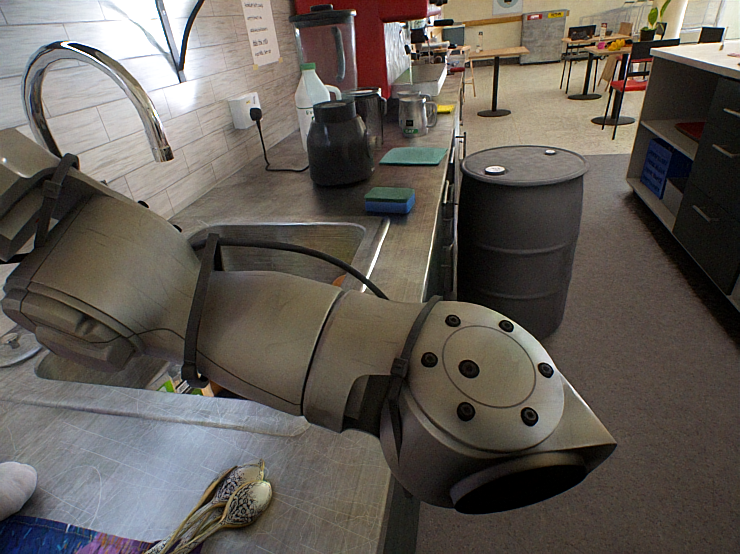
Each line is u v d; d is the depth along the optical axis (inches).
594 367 65.93
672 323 72.72
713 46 94.47
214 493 14.79
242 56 49.67
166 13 36.97
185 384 27.26
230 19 47.00
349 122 38.99
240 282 8.10
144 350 8.10
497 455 6.15
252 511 13.80
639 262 89.77
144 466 16.22
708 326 71.24
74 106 28.84
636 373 64.09
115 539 13.90
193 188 41.55
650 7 330.46
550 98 243.00
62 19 27.81
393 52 67.55
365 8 59.21
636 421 57.02
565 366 66.69
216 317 7.71
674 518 46.24
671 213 97.35
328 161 39.72
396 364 6.61
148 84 35.37
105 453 16.92
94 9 30.13
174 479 15.61
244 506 13.70
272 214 36.88
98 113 30.71
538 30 357.87
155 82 36.15
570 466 6.64
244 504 13.72
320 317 7.40
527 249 61.49
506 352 6.93
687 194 83.21
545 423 6.32
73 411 19.06
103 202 7.69
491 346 6.98
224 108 46.36
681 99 105.68
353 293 8.06
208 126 43.63
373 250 29.05
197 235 35.34
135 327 7.44
